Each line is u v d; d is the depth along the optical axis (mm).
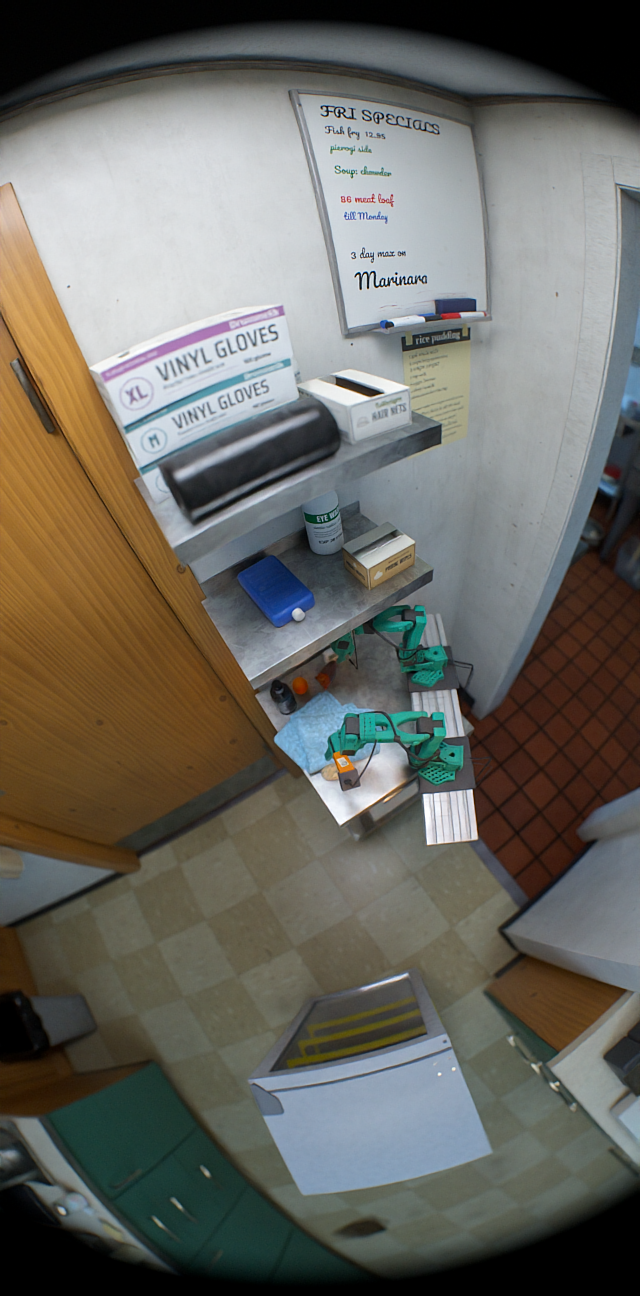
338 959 1336
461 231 422
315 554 821
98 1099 630
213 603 796
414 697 997
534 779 1599
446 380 710
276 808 1774
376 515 917
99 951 1448
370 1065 542
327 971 1311
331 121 195
